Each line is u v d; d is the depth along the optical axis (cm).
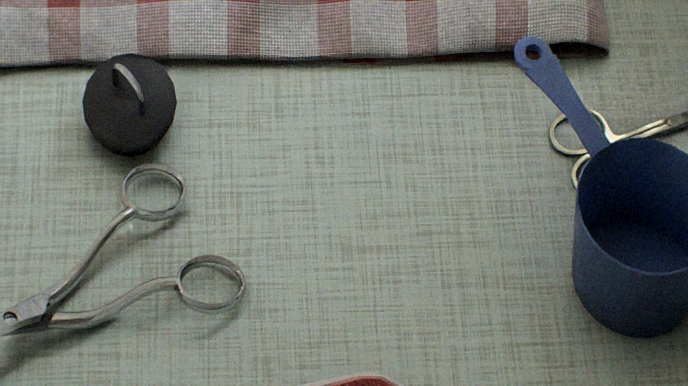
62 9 88.2
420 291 80.9
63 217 82.1
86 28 87.7
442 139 85.8
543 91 81.8
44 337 78.6
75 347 78.4
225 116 85.9
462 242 82.5
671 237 83.0
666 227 83.0
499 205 83.8
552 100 81.5
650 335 79.9
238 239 82.0
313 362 78.6
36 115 85.3
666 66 89.0
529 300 80.9
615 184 82.0
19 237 81.4
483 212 83.5
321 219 82.8
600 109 87.3
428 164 84.9
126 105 84.0
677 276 76.9
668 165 81.1
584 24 88.5
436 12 89.0
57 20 87.8
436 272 81.5
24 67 86.8
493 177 84.7
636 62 89.0
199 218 82.5
